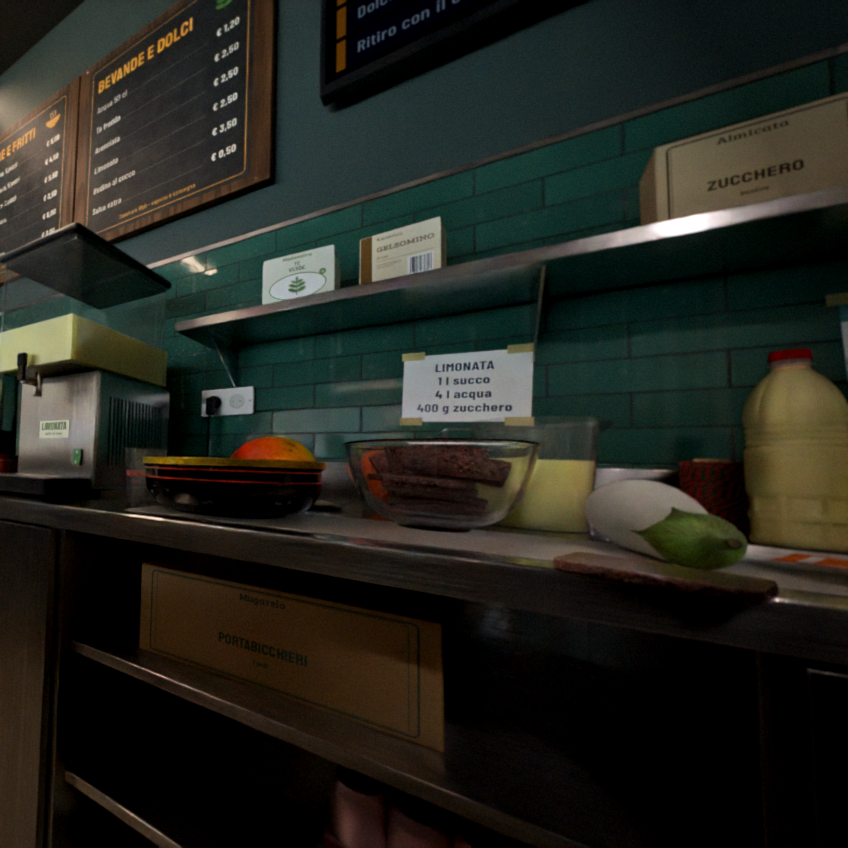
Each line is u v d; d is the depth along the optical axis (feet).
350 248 3.355
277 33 3.876
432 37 2.896
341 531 1.683
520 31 2.819
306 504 1.971
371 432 3.180
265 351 3.720
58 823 2.345
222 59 4.082
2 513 2.633
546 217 2.667
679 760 1.352
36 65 6.131
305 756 2.562
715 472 1.931
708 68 2.319
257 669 1.958
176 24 4.459
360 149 3.372
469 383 2.833
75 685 2.454
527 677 2.164
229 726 2.831
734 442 2.177
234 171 3.917
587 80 2.606
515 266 2.225
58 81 5.791
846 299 2.000
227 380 3.923
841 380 2.001
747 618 0.950
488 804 1.318
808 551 1.596
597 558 1.151
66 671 2.400
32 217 5.745
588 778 1.449
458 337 2.896
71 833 2.420
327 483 3.251
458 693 1.981
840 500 1.593
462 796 1.348
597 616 1.088
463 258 2.910
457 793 1.359
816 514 1.611
